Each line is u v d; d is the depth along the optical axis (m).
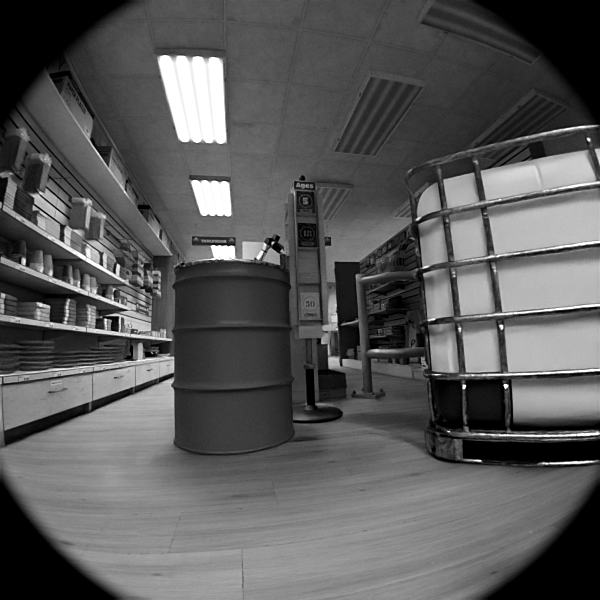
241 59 2.467
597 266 0.898
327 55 2.464
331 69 2.619
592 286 0.902
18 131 1.509
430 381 1.256
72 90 1.846
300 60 2.511
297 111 3.160
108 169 2.607
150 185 4.480
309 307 1.959
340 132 3.464
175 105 2.859
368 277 2.643
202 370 1.329
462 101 2.979
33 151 1.891
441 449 1.079
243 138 3.567
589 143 0.902
